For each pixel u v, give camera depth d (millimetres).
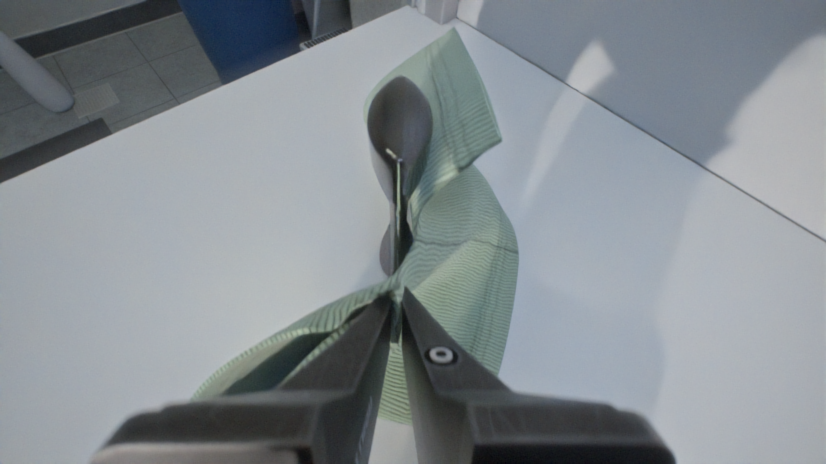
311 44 1219
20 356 202
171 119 305
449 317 221
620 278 245
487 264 238
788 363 220
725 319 233
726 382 212
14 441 182
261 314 221
